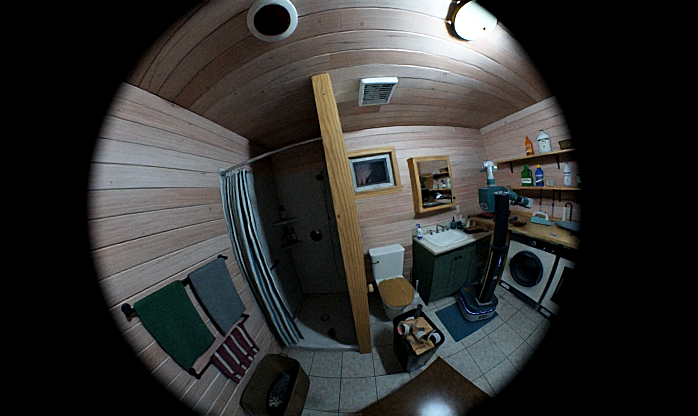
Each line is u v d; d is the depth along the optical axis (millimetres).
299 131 1278
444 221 1487
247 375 408
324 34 308
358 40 349
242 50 275
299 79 587
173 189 411
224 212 784
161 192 338
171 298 246
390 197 1531
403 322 733
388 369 588
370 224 1594
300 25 241
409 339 567
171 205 396
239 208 767
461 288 963
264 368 527
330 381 561
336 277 1710
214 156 715
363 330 755
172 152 386
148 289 181
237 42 224
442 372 269
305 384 489
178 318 234
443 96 732
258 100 665
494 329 420
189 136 484
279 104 779
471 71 359
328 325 1199
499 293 709
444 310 970
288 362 631
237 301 623
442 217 1484
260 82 519
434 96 761
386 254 1401
